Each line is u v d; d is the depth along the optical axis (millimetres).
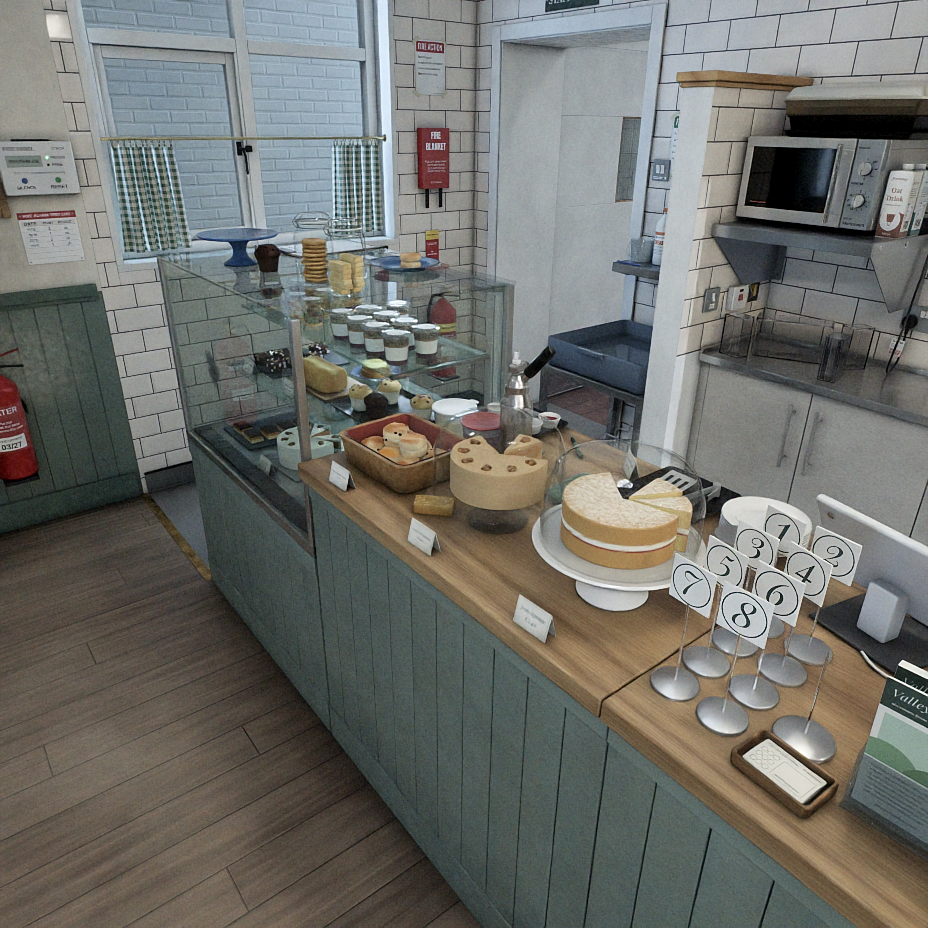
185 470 3615
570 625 1197
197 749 2104
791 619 971
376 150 3694
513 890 1482
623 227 4728
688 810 997
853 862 817
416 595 1487
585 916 1292
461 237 4175
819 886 814
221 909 1679
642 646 1151
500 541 1434
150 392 3380
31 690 2313
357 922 1655
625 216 4704
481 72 3823
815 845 836
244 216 3518
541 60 3830
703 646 1144
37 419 3119
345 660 1914
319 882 1741
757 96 2395
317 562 1892
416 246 4010
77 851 1808
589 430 4320
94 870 1763
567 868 1291
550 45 3770
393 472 1588
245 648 2508
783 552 1132
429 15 3589
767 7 2593
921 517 2240
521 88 3813
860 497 2377
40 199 2851
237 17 3175
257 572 2351
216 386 2192
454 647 1414
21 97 2703
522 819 1375
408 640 1573
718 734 986
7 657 2453
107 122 3032
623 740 1065
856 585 1310
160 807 1926
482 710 1390
